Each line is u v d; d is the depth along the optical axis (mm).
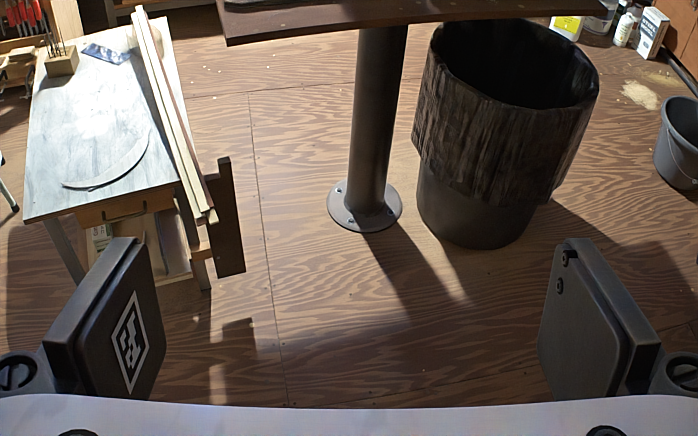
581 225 1770
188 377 1374
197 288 1544
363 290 1575
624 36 2477
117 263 106
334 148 1922
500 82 1659
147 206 1207
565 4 1083
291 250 1646
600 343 93
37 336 1399
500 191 1417
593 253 109
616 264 1675
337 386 1389
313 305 1535
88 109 1312
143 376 112
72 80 1388
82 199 1128
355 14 980
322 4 998
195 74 2153
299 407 1347
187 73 2156
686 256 1710
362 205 1695
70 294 1496
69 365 84
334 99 2087
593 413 54
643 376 85
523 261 1666
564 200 1835
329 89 2124
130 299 107
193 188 1146
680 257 1706
